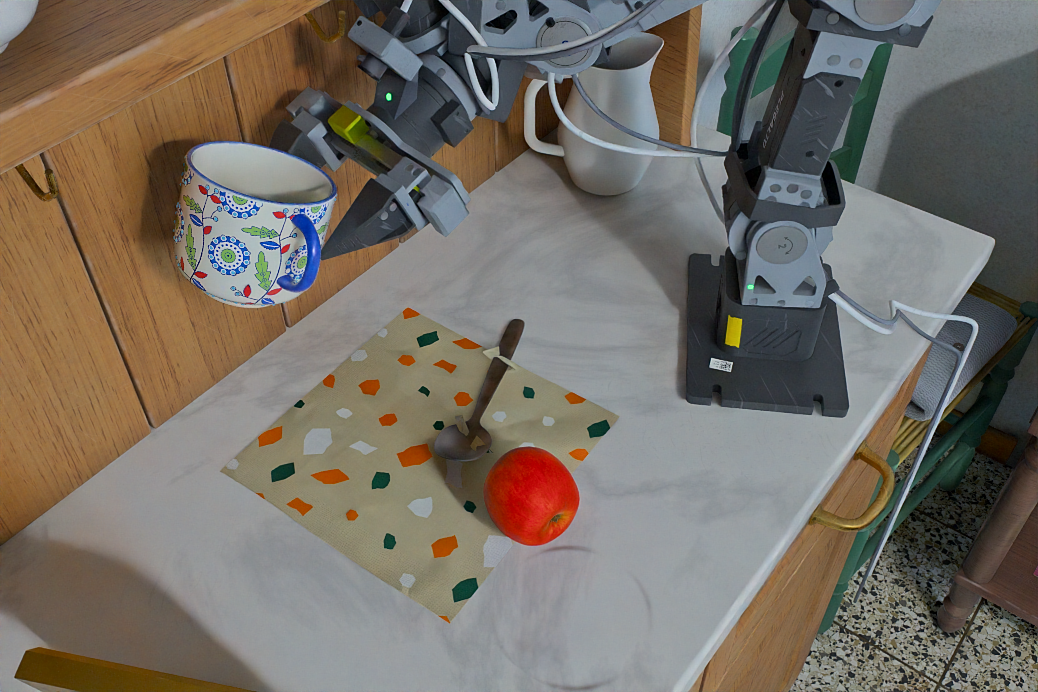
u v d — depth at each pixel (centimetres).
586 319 89.6
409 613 69.4
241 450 79.6
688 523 74.3
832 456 78.6
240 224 60.7
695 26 98.2
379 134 69.2
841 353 85.0
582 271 94.1
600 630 68.4
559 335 88.2
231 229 60.8
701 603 69.7
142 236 71.3
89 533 74.3
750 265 77.8
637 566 71.8
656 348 87.0
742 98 75.4
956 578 161.0
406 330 88.7
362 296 92.0
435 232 98.3
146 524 74.8
